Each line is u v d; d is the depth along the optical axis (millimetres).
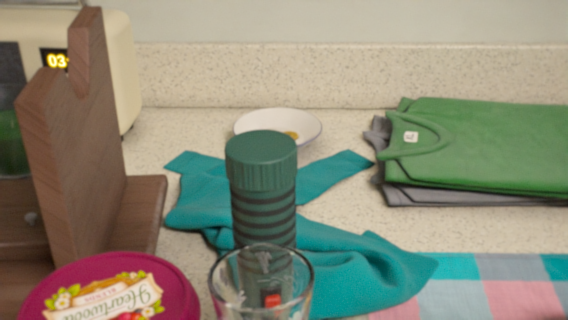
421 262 615
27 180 735
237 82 912
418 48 875
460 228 678
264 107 929
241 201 418
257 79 908
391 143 780
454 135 791
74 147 529
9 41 778
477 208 709
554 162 725
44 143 471
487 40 885
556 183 678
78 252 529
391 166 729
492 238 663
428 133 800
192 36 905
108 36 770
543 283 602
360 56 885
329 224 688
